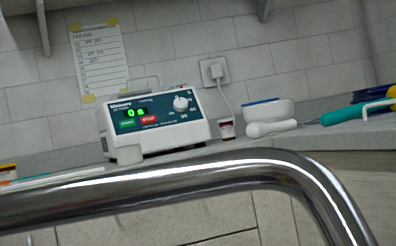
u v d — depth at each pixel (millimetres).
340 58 2029
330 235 421
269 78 1969
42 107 1803
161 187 451
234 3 1956
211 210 1292
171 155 1385
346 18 2042
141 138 1454
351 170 1044
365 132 934
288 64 1986
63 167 1801
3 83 1782
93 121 1835
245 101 1946
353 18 2048
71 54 1831
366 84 2045
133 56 1873
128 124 1464
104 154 1690
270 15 1981
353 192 1052
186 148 1629
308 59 2003
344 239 415
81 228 1230
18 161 1773
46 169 1789
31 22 1810
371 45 2042
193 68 1914
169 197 453
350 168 1046
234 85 1941
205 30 1929
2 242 1194
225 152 458
